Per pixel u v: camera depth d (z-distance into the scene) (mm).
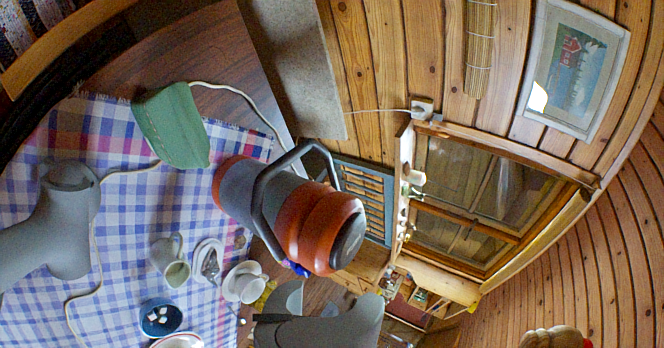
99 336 234
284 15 397
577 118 378
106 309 255
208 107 358
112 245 265
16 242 56
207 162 228
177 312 374
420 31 575
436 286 1571
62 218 115
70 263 125
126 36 267
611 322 197
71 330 177
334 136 643
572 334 130
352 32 718
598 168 390
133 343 306
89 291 225
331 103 553
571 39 254
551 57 340
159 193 327
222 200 395
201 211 412
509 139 632
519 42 391
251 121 449
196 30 279
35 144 124
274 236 296
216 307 512
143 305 307
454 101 692
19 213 112
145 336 334
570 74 321
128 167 268
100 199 227
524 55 407
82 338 198
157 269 304
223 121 395
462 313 1955
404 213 1173
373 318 145
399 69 735
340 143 1282
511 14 349
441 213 1223
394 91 823
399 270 2178
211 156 397
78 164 187
